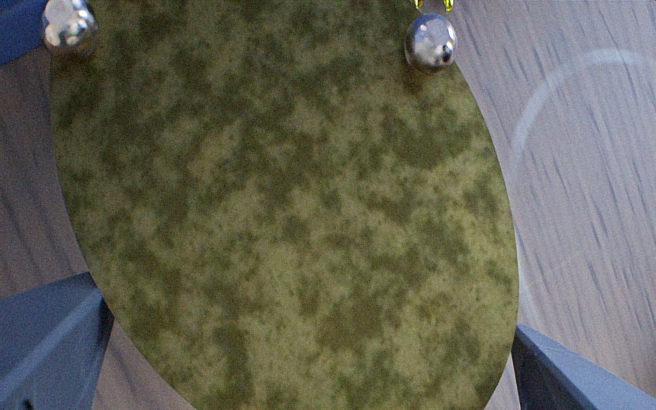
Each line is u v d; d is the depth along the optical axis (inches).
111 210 3.42
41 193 4.50
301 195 3.79
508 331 4.31
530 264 5.99
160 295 3.56
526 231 5.95
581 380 3.80
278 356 3.82
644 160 6.36
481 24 5.65
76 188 3.33
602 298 6.28
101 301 3.50
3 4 3.66
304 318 3.86
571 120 6.03
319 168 3.81
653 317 6.51
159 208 3.51
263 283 3.76
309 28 3.71
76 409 3.11
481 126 4.14
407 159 3.99
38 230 4.52
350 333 3.96
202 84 3.53
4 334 2.55
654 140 6.39
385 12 3.86
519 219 5.92
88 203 3.36
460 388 4.23
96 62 3.29
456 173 4.11
